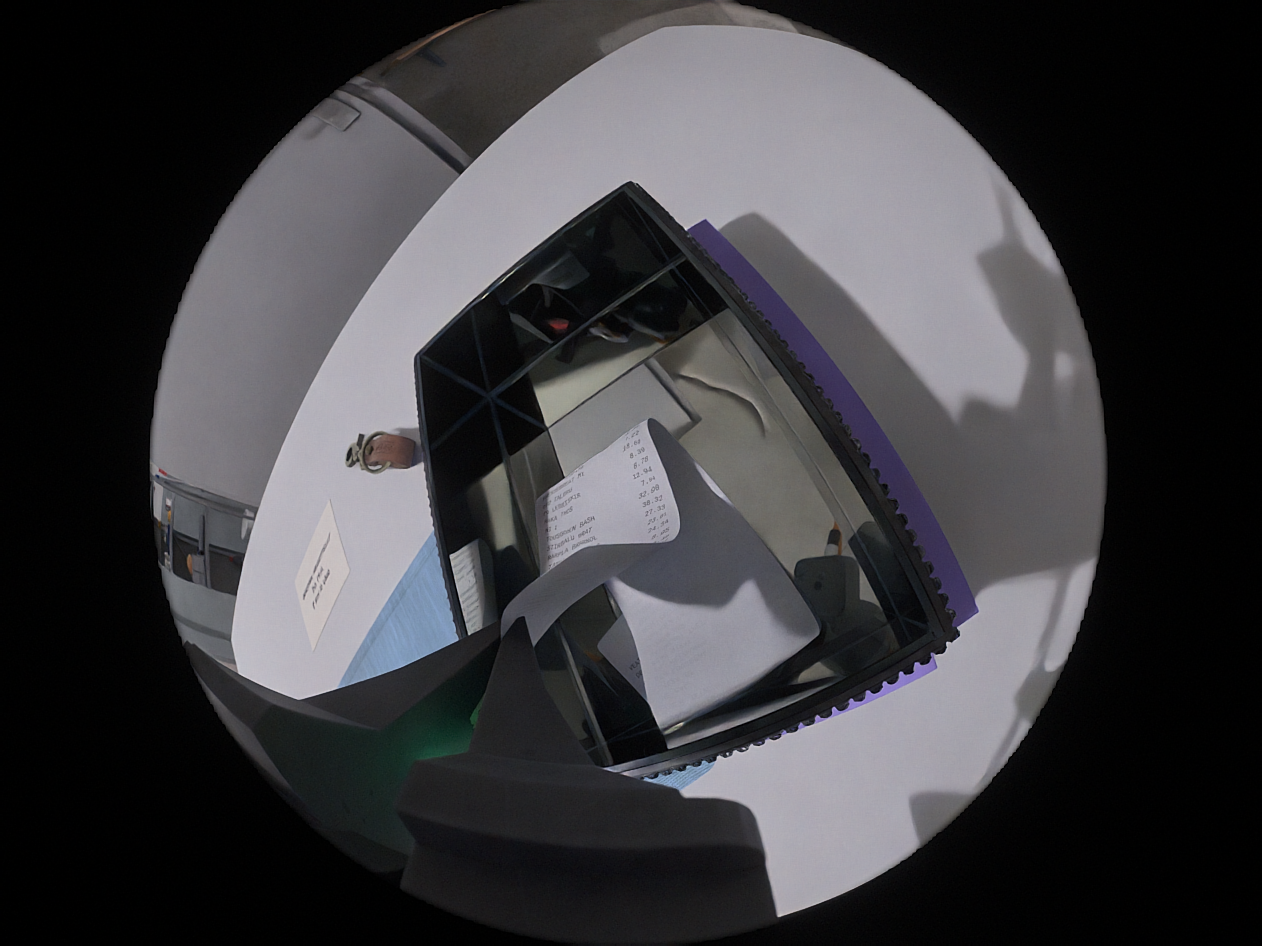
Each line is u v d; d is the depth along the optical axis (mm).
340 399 417
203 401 520
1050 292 118
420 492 289
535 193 336
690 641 135
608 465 166
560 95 415
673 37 365
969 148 147
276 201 390
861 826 112
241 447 656
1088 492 96
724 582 143
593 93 372
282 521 443
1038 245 120
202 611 1010
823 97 218
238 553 2091
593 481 167
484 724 51
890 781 115
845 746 131
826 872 107
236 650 546
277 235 441
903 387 158
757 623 127
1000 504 126
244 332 514
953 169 157
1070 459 107
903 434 154
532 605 102
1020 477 123
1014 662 104
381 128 420
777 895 111
